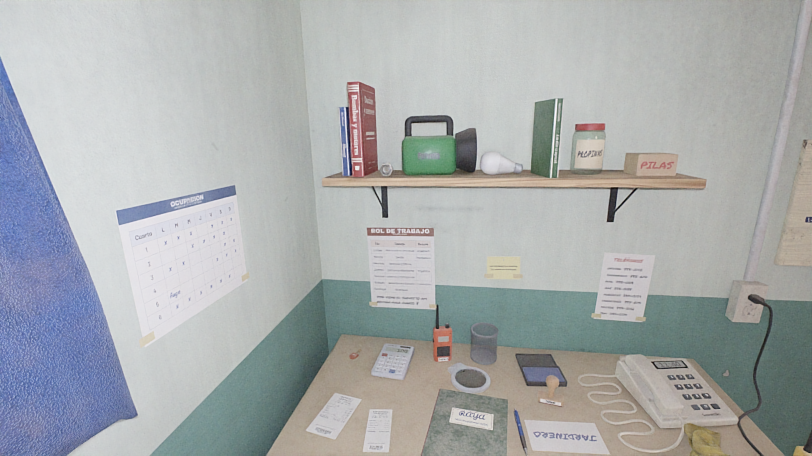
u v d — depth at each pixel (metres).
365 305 1.252
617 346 1.134
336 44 1.047
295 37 1.016
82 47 0.450
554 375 1.018
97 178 0.477
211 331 0.707
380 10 1.003
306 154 1.109
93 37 0.464
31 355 0.353
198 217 0.665
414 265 1.181
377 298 1.236
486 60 0.990
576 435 0.829
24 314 0.352
